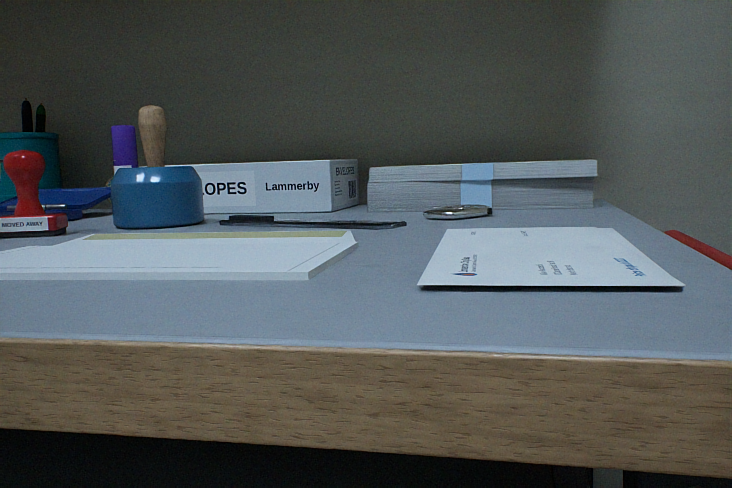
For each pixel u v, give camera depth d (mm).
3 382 220
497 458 185
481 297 250
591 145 759
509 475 321
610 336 192
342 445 195
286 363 196
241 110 849
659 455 175
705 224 742
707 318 209
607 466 179
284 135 840
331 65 815
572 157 765
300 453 353
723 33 715
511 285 257
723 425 171
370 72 806
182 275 312
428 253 372
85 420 215
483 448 186
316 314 232
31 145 826
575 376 178
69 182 919
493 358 182
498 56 770
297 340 200
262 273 304
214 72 851
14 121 927
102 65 886
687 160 738
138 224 576
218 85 852
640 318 211
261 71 837
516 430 183
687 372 171
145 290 289
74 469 345
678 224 748
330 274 313
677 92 732
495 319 216
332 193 698
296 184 702
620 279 262
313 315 230
